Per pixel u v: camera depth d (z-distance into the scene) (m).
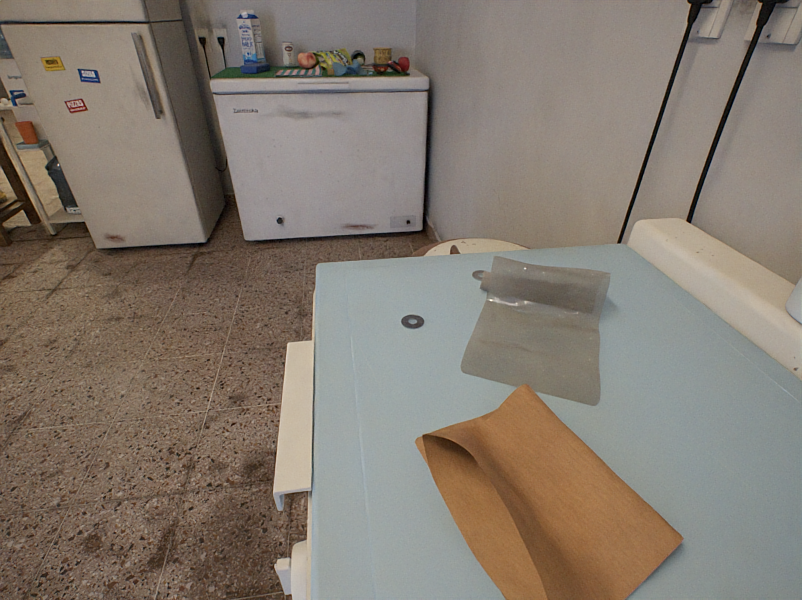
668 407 0.349
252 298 2.007
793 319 0.402
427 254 1.000
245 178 2.218
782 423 0.336
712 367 0.389
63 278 2.139
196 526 1.120
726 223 0.604
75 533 1.100
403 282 0.505
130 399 1.481
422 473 0.297
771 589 0.238
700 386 0.369
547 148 1.092
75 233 2.567
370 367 0.385
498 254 0.574
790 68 0.502
